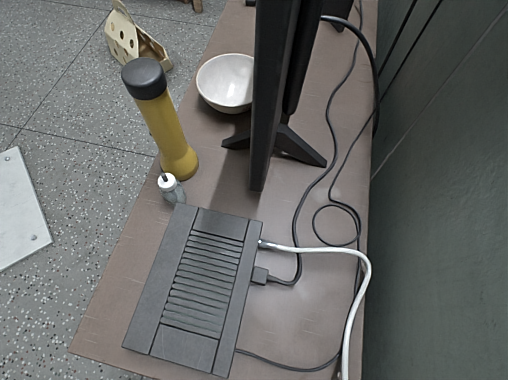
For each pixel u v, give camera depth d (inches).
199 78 18.29
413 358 11.45
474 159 10.45
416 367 11.13
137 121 46.87
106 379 30.53
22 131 45.96
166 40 56.31
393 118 19.37
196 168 17.27
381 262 16.32
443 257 10.97
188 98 20.35
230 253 13.64
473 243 9.58
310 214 16.23
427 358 10.61
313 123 19.28
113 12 47.04
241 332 13.48
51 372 30.82
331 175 17.41
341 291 14.32
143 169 42.63
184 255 13.60
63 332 32.61
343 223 15.98
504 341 7.68
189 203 16.56
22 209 39.14
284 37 6.59
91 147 44.49
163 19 59.41
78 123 46.70
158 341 11.94
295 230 15.57
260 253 15.21
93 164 43.05
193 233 14.11
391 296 14.32
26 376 30.66
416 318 11.83
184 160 15.94
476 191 9.98
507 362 7.46
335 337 13.38
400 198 15.71
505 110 9.49
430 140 13.87
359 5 25.44
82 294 34.50
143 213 16.28
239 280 13.07
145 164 43.03
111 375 30.69
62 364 31.16
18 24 58.75
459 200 10.77
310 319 13.73
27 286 34.93
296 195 16.79
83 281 35.20
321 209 16.38
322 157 17.59
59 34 57.23
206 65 18.72
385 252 16.09
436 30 15.87
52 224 38.64
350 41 23.18
